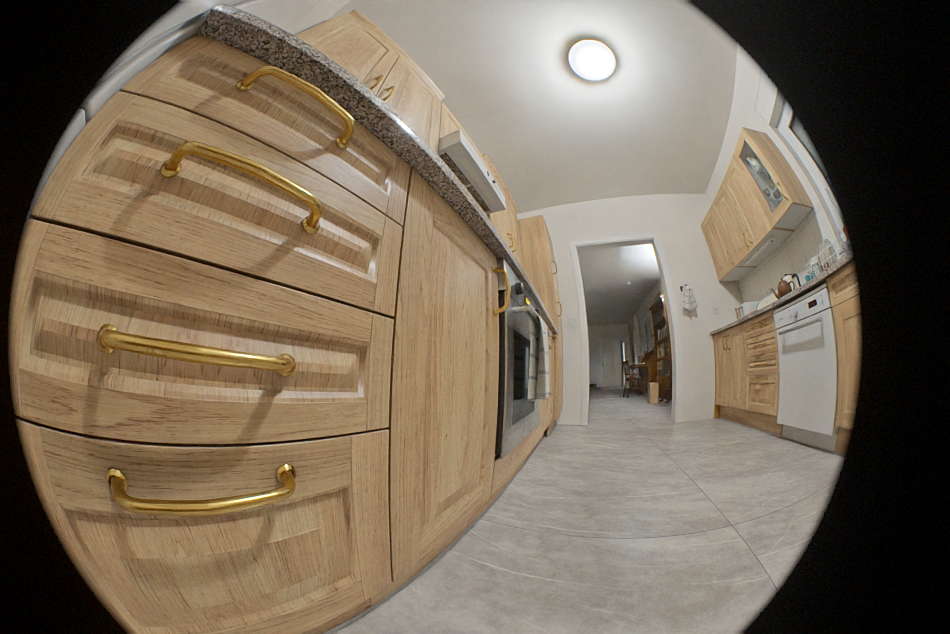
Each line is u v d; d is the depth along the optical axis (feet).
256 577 0.355
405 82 2.325
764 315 1.797
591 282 15.460
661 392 10.907
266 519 0.480
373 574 0.735
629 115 3.189
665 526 1.169
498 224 5.096
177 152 0.215
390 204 1.013
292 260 0.635
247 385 0.528
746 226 2.085
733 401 3.033
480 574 1.280
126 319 0.236
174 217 0.309
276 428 0.565
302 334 0.671
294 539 0.519
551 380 5.446
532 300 3.309
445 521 1.256
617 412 8.452
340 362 0.789
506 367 2.064
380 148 0.947
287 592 0.415
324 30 0.942
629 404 10.389
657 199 5.739
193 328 0.405
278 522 0.506
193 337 0.399
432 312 1.299
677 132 2.749
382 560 0.798
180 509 0.209
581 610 0.669
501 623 0.735
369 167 0.901
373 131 0.894
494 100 4.143
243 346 0.518
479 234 1.889
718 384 3.979
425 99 2.781
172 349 0.268
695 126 2.088
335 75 0.527
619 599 0.621
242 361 0.400
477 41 2.374
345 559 0.672
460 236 1.607
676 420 4.914
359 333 0.857
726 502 0.870
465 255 1.704
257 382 0.553
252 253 0.523
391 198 1.019
